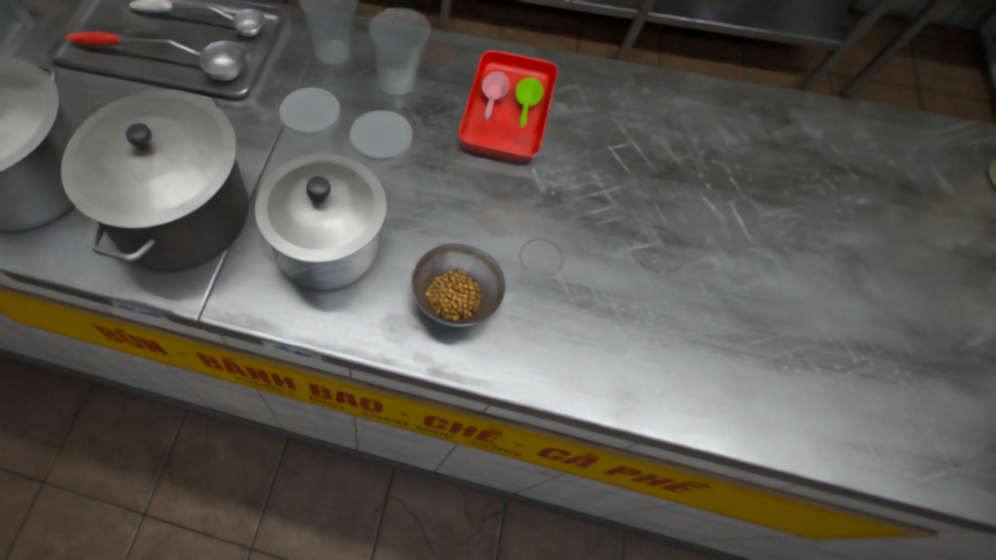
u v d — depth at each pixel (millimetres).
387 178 803
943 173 783
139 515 1425
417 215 775
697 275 724
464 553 1368
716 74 2026
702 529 1113
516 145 821
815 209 763
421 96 870
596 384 665
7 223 758
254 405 1238
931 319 690
